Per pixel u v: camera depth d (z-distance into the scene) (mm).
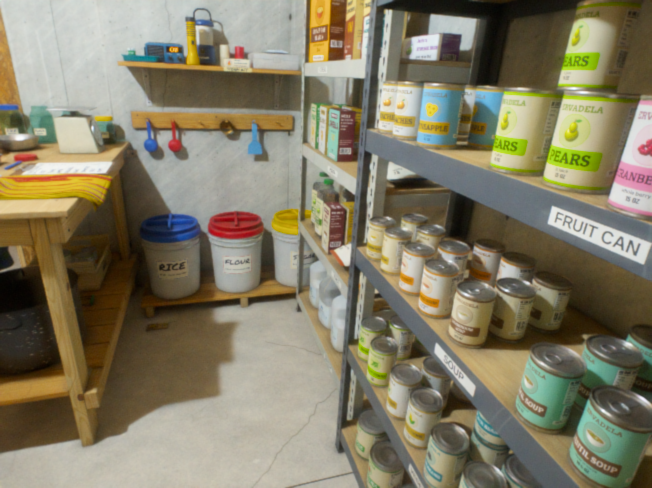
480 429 804
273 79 2220
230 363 1839
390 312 1345
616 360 550
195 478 1311
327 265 1660
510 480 738
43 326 1347
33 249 2199
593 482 481
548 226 500
